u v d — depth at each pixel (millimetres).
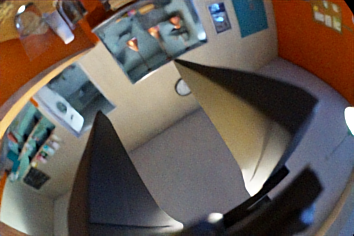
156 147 2461
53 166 2123
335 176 631
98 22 1150
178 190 1776
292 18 1285
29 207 1707
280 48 2243
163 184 1933
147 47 4989
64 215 2263
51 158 1994
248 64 2359
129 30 4269
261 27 1792
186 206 1576
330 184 647
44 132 1638
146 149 2536
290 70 2055
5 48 115
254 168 56
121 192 59
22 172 1760
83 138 2070
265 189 55
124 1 1091
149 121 2391
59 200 2718
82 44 914
